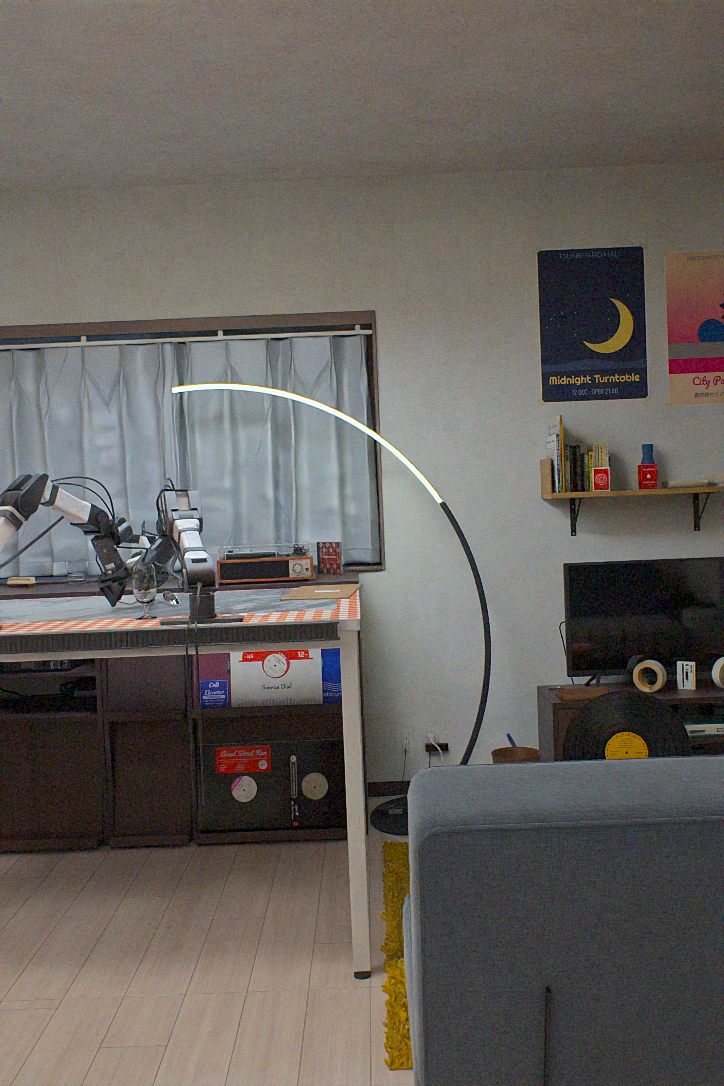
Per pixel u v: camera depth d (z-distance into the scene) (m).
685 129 3.706
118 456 4.178
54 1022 2.459
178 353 4.168
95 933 2.963
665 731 2.549
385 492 4.150
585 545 4.154
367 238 4.110
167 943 2.875
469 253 4.110
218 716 3.627
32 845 3.651
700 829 1.287
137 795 3.729
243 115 3.396
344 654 2.580
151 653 2.578
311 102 3.309
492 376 4.129
